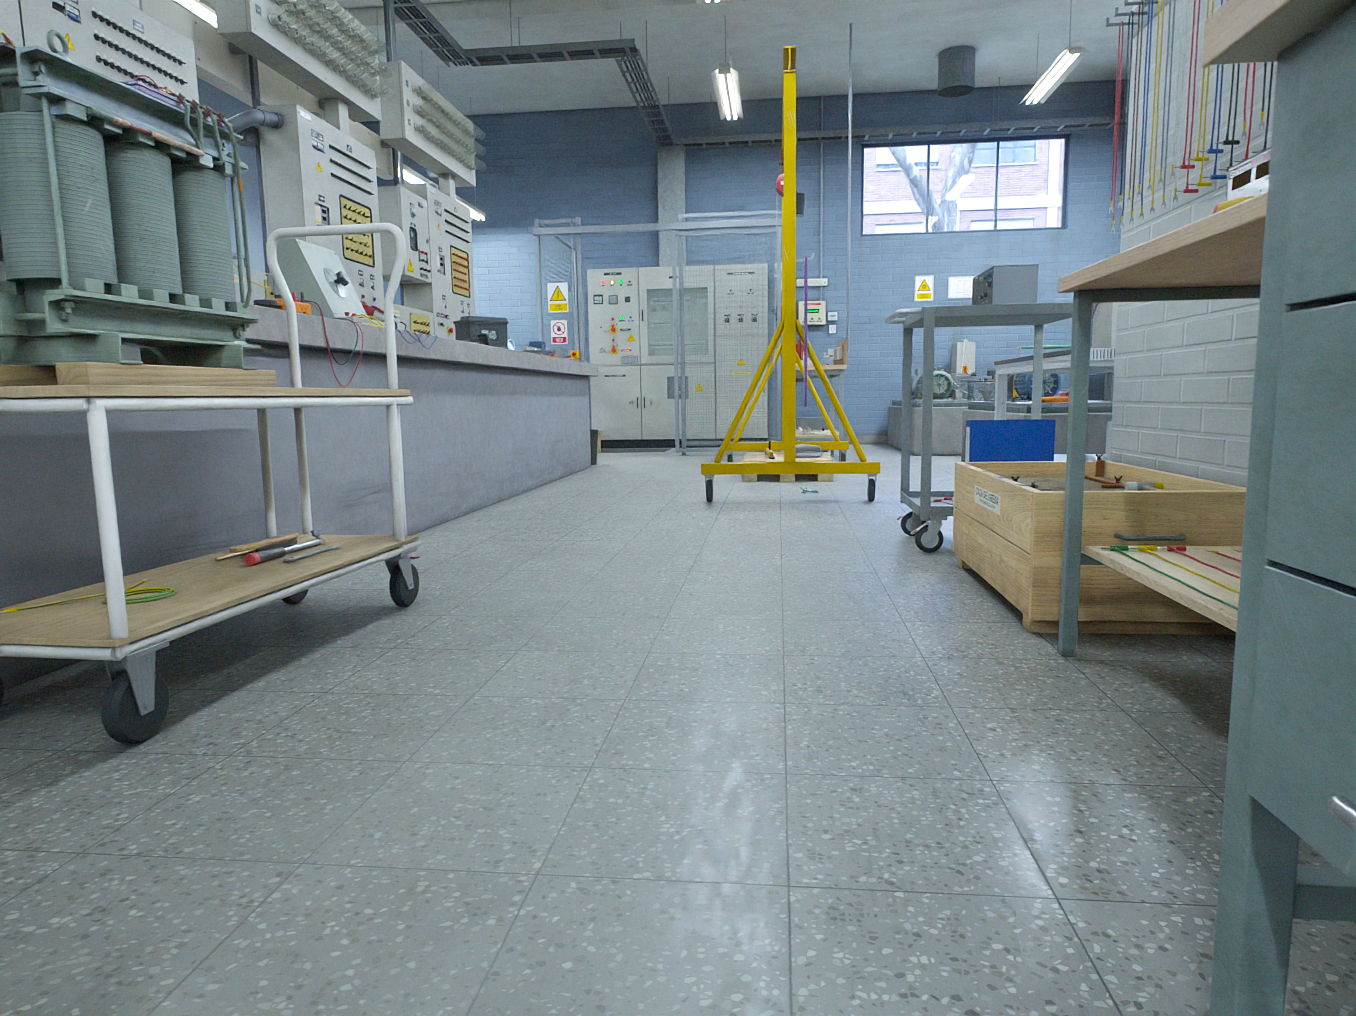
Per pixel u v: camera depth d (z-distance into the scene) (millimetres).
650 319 9567
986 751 1358
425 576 2789
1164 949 871
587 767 1323
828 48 8033
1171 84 2356
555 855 1070
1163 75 2405
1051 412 4958
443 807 1201
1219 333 2102
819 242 9513
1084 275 1627
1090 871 1014
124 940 913
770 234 9559
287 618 2273
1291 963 847
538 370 5397
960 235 9341
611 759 1351
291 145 4059
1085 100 9027
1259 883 684
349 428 3123
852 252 9488
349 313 3353
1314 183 578
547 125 9667
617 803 1204
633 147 9596
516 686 1703
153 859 1076
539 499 4889
